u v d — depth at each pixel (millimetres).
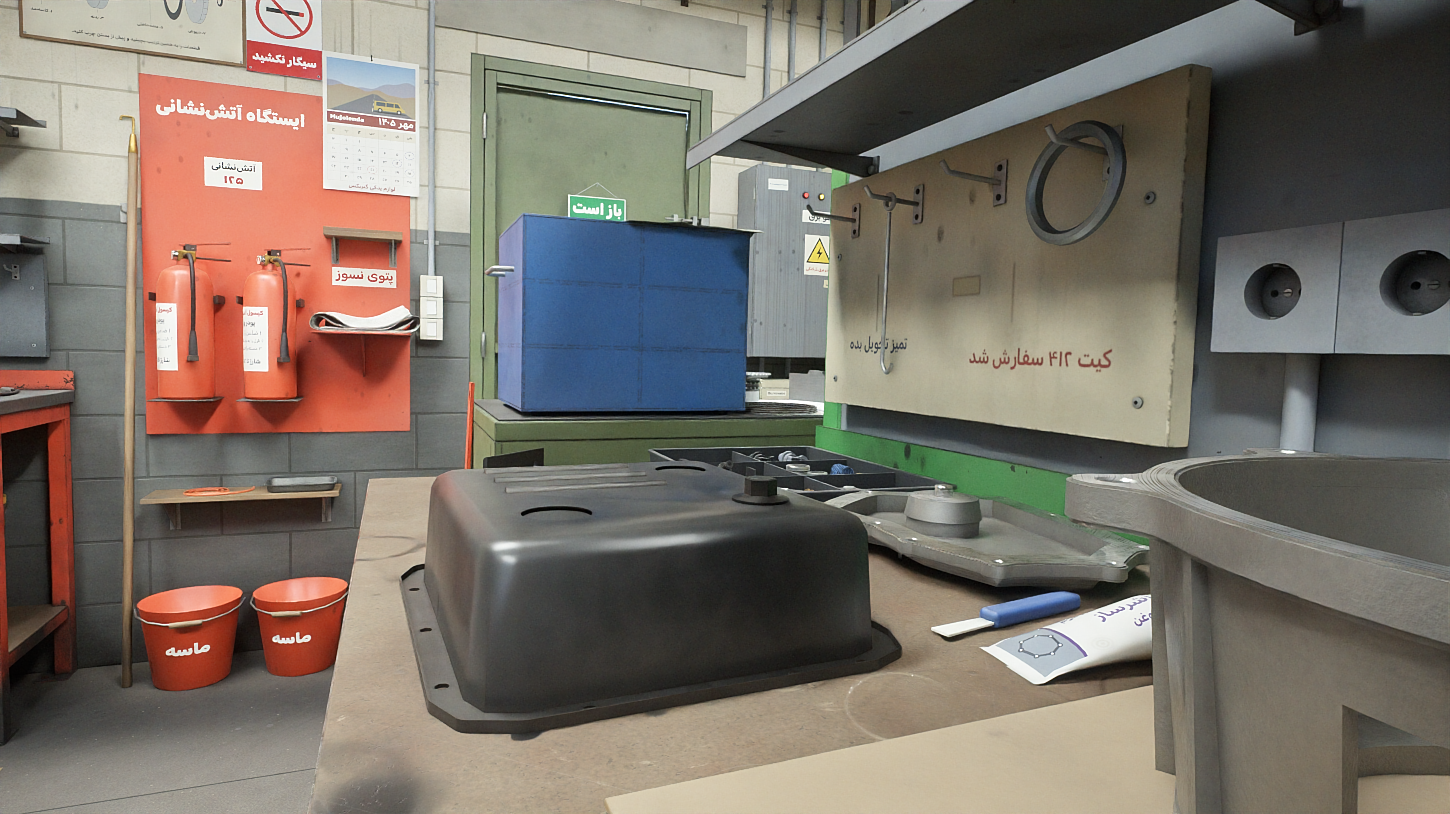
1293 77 591
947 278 906
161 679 2371
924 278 945
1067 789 309
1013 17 627
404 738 344
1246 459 346
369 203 2734
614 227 1145
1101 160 708
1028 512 728
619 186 3102
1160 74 654
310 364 2701
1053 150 702
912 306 967
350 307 2734
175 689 2375
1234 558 205
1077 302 734
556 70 2942
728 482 551
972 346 867
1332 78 566
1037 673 425
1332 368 566
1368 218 498
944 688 409
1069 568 548
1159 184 655
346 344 2738
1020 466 827
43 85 2384
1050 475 789
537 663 369
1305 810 197
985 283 848
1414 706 169
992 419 838
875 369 1042
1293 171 591
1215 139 647
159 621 2331
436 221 2822
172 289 2400
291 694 2375
